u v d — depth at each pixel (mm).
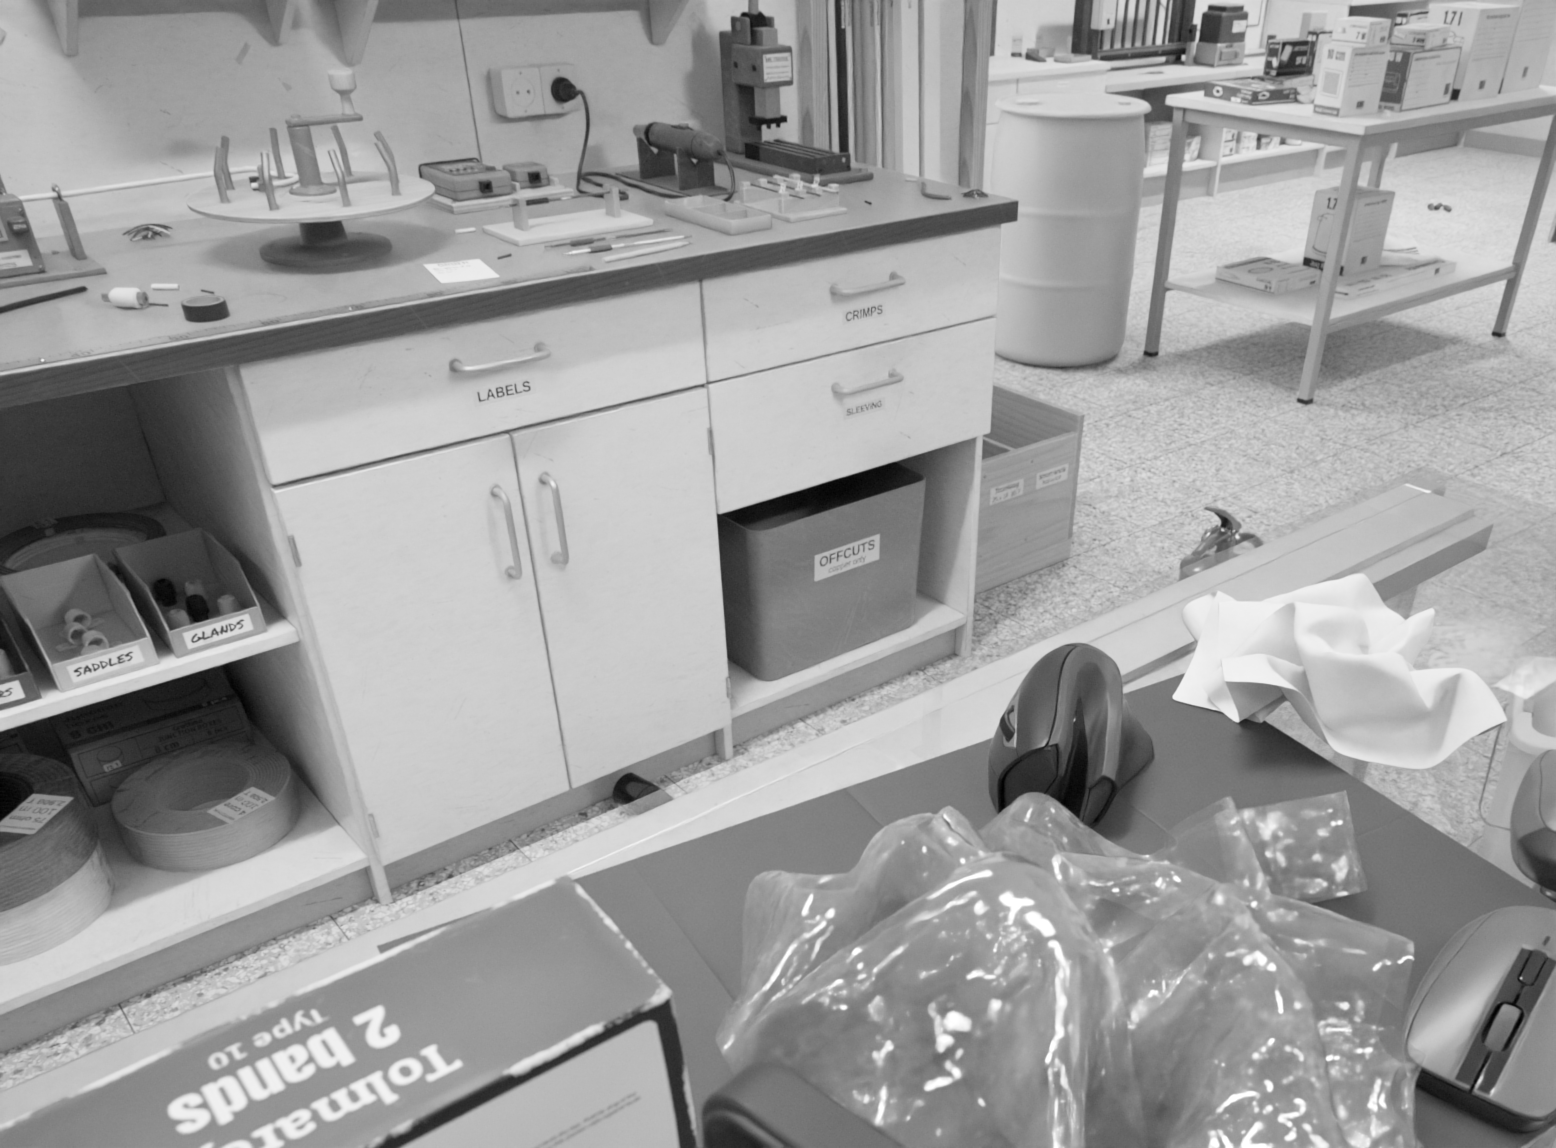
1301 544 832
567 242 1822
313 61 1922
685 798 596
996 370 4167
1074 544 3094
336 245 1735
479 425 1709
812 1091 225
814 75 2416
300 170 1688
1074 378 4112
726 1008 475
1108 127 3777
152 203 1874
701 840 556
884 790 588
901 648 2493
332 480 1617
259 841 1921
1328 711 618
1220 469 3499
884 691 2527
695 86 2322
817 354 2014
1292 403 3947
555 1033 311
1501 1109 427
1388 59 3607
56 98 1749
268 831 1929
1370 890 535
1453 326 4655
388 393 1612
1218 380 4117
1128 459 3549
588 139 2241
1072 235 3920
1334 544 833
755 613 2266
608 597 1970
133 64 1785
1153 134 6137
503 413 1723
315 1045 307
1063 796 579
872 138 2503
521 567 1811
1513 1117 426
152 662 1630
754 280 1879
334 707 1772
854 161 2536
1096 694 577
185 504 1953
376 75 1985
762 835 560
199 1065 302
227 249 1763
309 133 1671
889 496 2312
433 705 1859
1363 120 3521
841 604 2370
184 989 1835
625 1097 331
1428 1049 441
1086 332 4105
